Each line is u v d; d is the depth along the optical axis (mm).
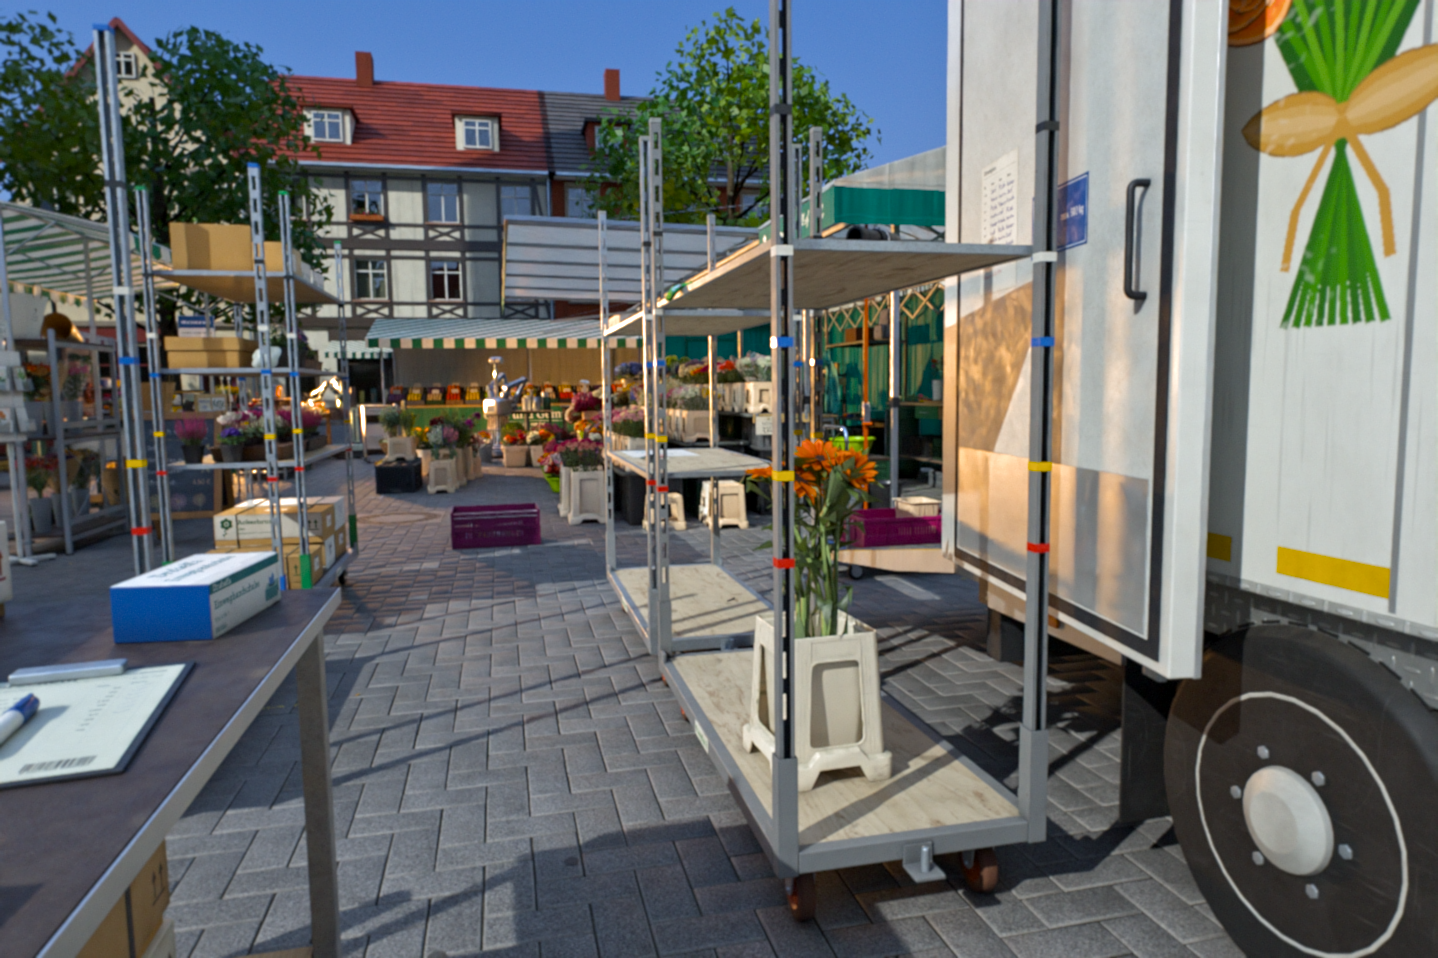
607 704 3164
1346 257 1387
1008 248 1769
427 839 2227
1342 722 1454
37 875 576
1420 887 1338
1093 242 1671
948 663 3585
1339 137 1391
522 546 6392
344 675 3542
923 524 5223
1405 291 1299
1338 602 1422
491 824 2300
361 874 2068
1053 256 1745
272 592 1306
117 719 838
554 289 12183
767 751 2070
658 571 2992
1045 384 1793
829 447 2081
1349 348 1388
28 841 620
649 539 3162
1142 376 1521
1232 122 1591
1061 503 1816
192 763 748
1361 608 1384
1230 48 1590
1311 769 1514
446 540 6688
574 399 13307
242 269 3896
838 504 2082
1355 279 1374
